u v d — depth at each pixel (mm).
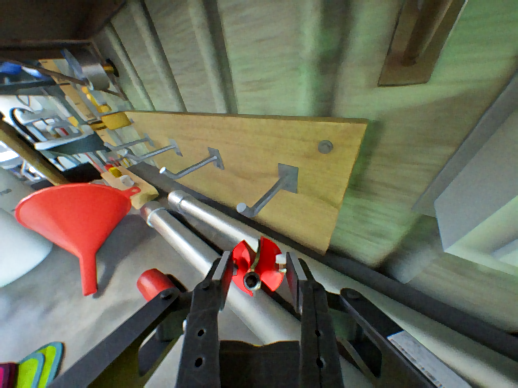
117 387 51
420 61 81
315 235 203
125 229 316
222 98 192
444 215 99
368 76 101
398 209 139
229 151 207
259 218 269
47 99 801
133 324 62
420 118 98
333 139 119
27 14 205
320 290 81
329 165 134
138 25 196
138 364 58
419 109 96
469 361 113
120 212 301
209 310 63
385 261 196
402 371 51
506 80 74
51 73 261
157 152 274
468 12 70
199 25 151
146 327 61
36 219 228
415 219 140
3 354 180
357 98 111
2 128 440
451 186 103
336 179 138
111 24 242
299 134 133
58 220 231
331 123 114
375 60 95
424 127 99
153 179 469
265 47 126
